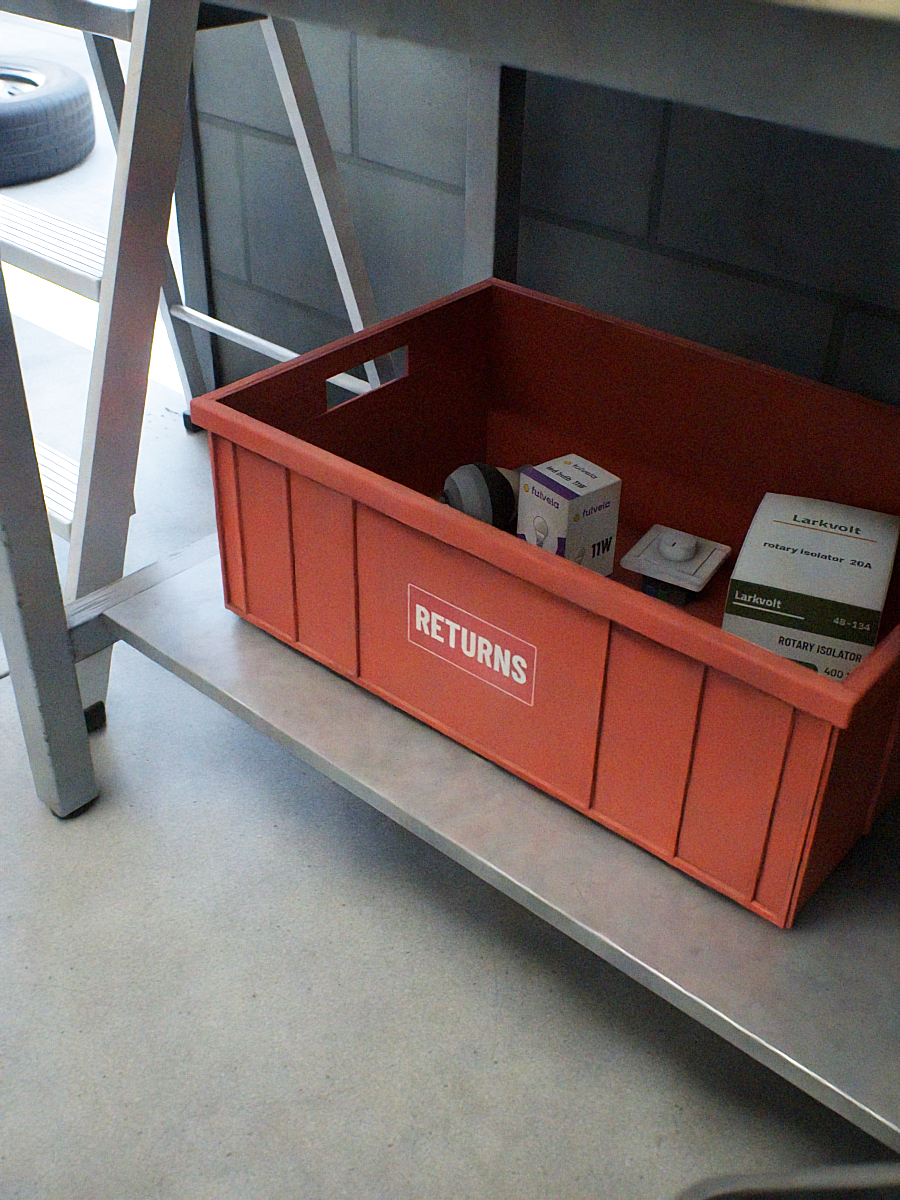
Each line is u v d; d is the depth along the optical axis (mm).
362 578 1038
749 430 1181
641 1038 1082
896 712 897
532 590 913
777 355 1335
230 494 1111
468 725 1028
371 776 1019
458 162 1511
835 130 470
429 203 1568
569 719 945
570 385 1298
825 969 870
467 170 1406
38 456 1422
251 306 1885
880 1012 842
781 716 811
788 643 983
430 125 1516
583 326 1255
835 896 925
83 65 4015
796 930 898
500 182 1391
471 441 1385
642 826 942
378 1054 1063
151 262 1255
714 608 1206
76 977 1121
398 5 581
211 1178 969
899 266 1207
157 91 1197
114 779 1330
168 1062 1052
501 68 1322
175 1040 1070
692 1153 995
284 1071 1048
